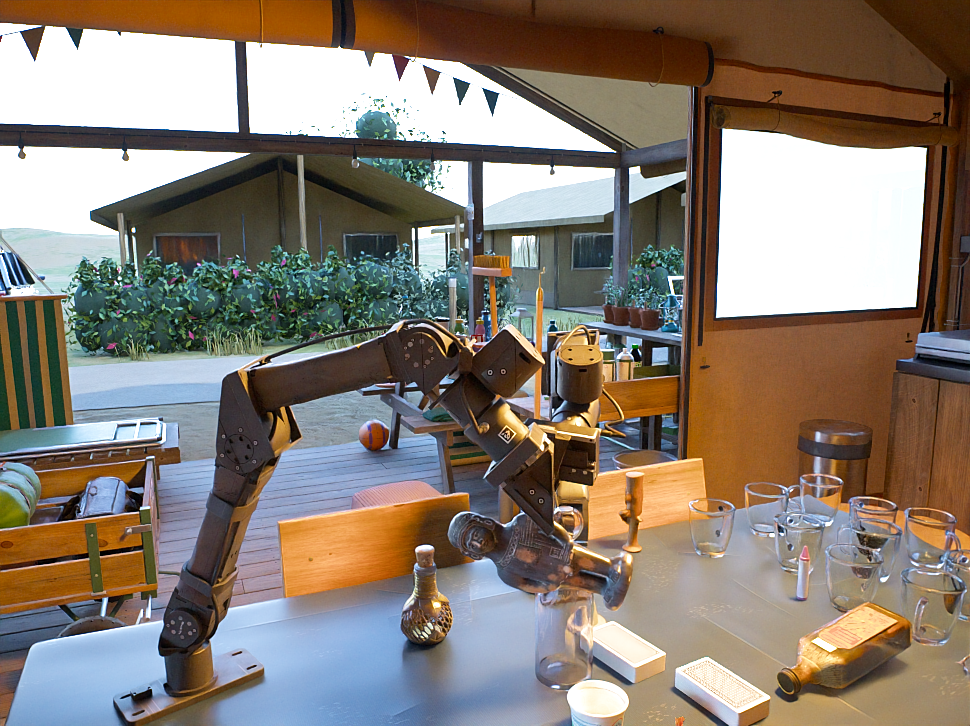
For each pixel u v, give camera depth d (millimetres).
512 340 809
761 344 2886
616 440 5155
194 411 6214
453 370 886
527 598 1223
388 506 1391
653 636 1096
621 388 2750
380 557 1377
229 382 842
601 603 1203
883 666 1000
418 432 3748
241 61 4425
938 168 3176
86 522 2127
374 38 1981
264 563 3150
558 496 1252
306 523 1324
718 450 2868
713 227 2701
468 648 1069
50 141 4060
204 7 1797
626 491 1402
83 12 1693
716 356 2800
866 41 2889
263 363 911
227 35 1852
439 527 1430
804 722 884
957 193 2883
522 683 979
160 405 6458
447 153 5038
